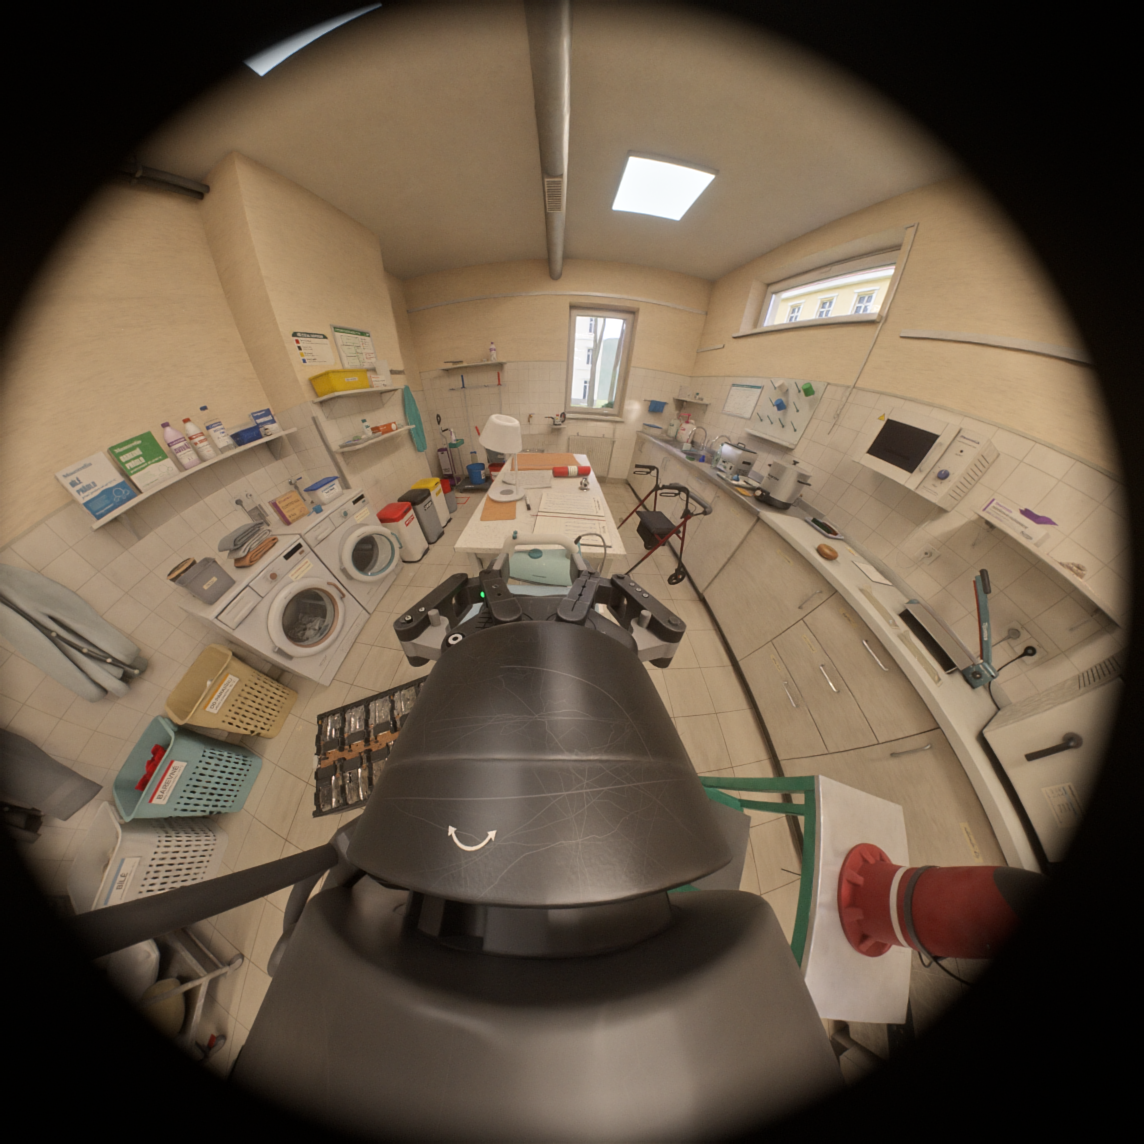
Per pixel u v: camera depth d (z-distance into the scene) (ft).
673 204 1.936
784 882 1.247
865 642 1.493
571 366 7.939
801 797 1.757
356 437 4.158
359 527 4.437
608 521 2.811
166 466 1.254
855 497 2.413
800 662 2.401
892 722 1.034
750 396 4.557
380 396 4.851
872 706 1.294
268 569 2.445
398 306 5.398
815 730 1.919
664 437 8.137
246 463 2.683
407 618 0.277
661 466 7.242
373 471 5.202
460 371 7.830
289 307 1.880
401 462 6.343
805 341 2.572
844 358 1.952
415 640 0.279
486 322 6.449
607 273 4.974
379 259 3.041
